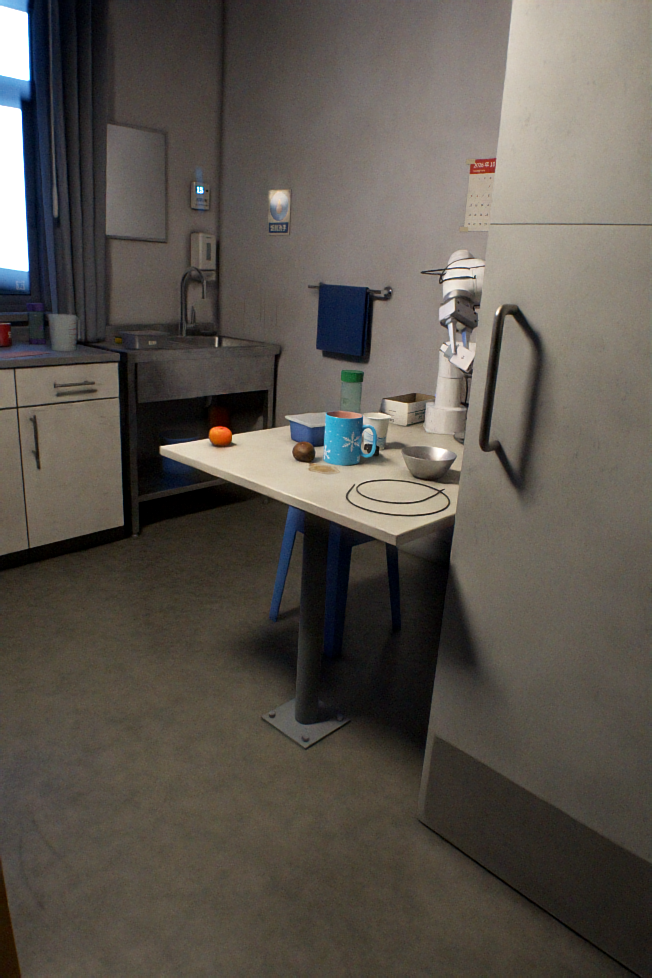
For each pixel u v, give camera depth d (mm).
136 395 3482
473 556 1293
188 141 3318
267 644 2252
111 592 2539
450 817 1455
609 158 980
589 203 1015
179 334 3511
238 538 3130
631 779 1130
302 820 1522
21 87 2798
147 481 3225
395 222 2798
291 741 1786
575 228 1038
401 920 1286
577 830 1224
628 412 1030
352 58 2787
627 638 1094
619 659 1111
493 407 1204
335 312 3013
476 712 1354
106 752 1697
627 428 1036
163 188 3271
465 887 1367
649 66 915
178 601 2505
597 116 980
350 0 2737
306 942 1230
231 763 1690
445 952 1223
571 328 1073
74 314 2929
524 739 1279
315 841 1466
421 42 2550
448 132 2548
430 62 2541
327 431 1685
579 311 1058
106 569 2728
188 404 3735
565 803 1235
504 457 1205
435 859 1434
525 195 1087
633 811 1136
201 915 1271
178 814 1516
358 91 2799
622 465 1052
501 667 1290
